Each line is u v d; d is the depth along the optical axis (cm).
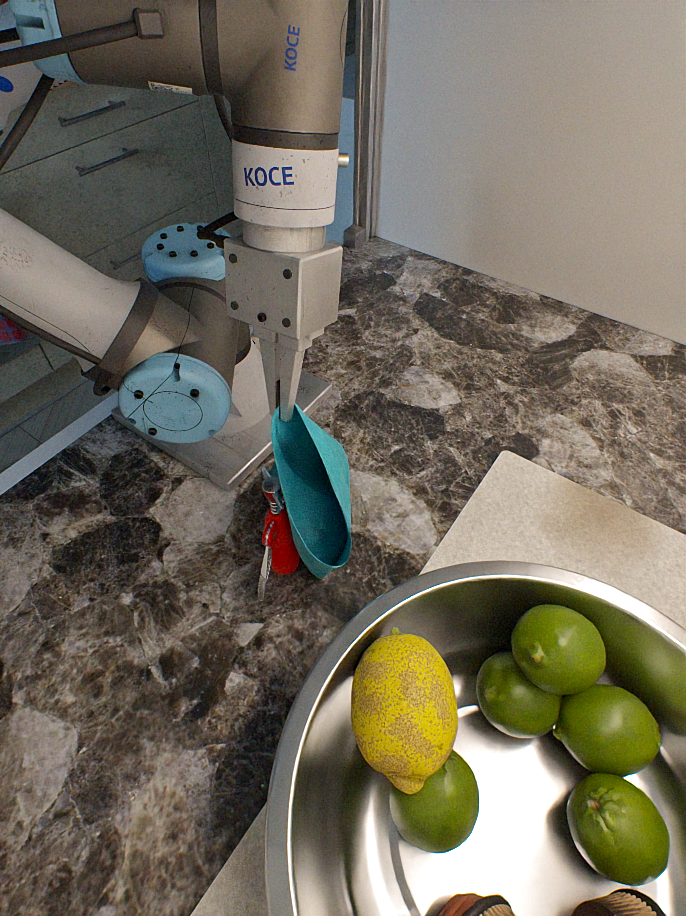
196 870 38.6
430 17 69.4
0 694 46.1
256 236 32.8
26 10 25.3
